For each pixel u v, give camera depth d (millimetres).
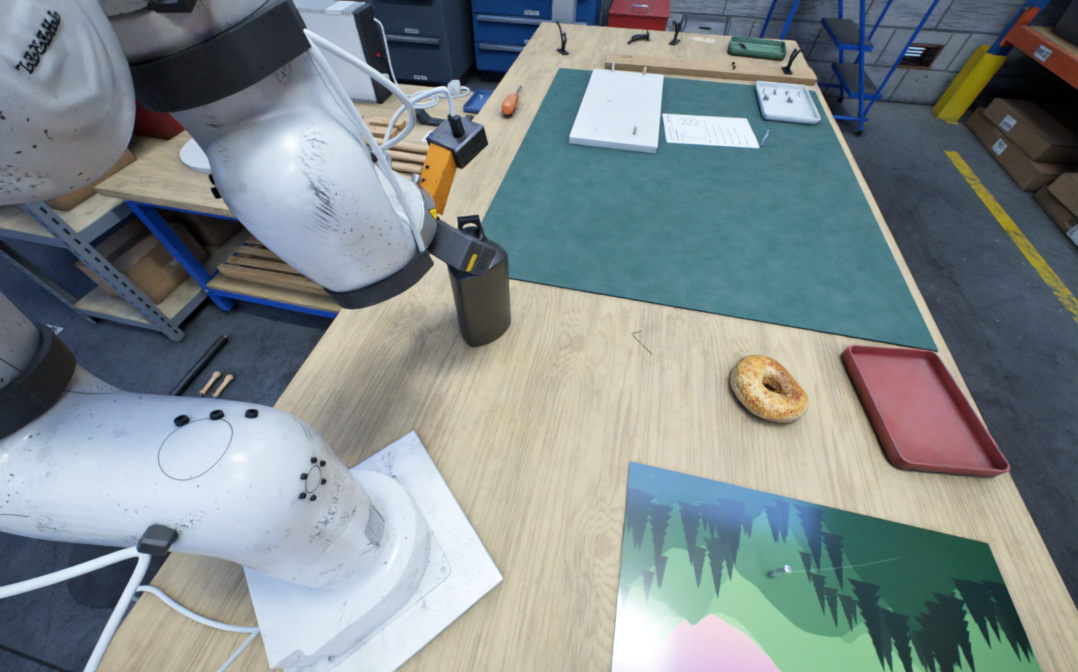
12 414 192
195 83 166
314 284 1543
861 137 2718
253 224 216
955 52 2766
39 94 99
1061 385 1531
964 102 2764
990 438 484
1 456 192
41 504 193
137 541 198
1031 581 412
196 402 224
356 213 230
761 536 436
